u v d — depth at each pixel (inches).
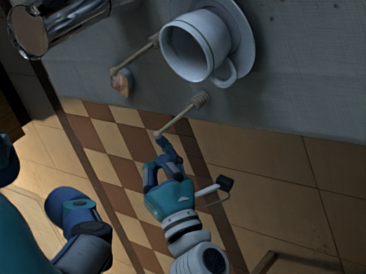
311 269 98.95
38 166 152.30
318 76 32.18
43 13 34.17
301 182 88.46
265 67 34.40
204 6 34.44
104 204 138.60
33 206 170.67
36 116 136.43
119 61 43.81
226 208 105.63
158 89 42.50
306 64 32.26
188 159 105.09
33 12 33.60
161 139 42.72
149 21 38.99
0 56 131.50
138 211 129.05
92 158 129.50
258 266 101.49
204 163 102.37
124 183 126.10
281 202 94.28
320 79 32.20
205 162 102.06
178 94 41.24
